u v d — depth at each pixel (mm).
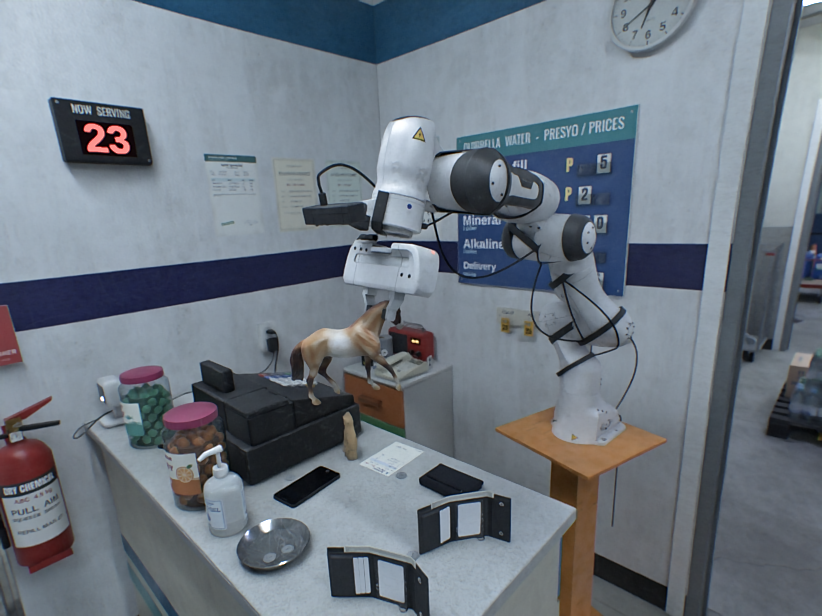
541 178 950
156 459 1240
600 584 1911
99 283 1503
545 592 937
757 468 2665
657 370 1606
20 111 1313
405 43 2043
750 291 1429
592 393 1278
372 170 2262
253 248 1872
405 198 707
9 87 1292
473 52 1827
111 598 1675
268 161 1863
